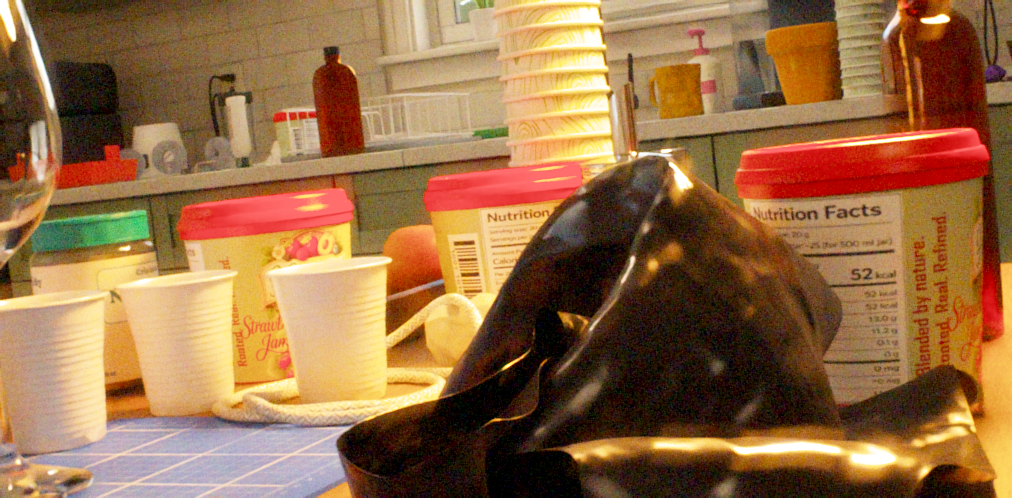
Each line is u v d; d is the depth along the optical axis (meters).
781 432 0.416
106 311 0.821
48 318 0.636
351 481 0.339
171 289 0.713
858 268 0.553
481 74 3.010
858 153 0.546
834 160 0.549
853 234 0.551
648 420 0.402
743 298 0.428
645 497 0.333
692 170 2.208
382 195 2.465
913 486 0.330
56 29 3.504
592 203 0.489
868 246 0.550
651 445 0.341
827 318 0.506
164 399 0.726
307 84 3.204
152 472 0.579
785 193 0.562
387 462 0.390
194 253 0.820
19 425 0.646
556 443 0.392
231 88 3.285
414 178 2.424
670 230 0.433
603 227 0.487
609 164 0.703
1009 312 0.769
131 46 3.408
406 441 0.392
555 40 0.913
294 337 0.699
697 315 0.418
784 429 0.416
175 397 0.725
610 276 0.496
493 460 0.389
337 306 0.688
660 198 0.446
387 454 0.386
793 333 0.435
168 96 3.378
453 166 2.389
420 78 3.075
